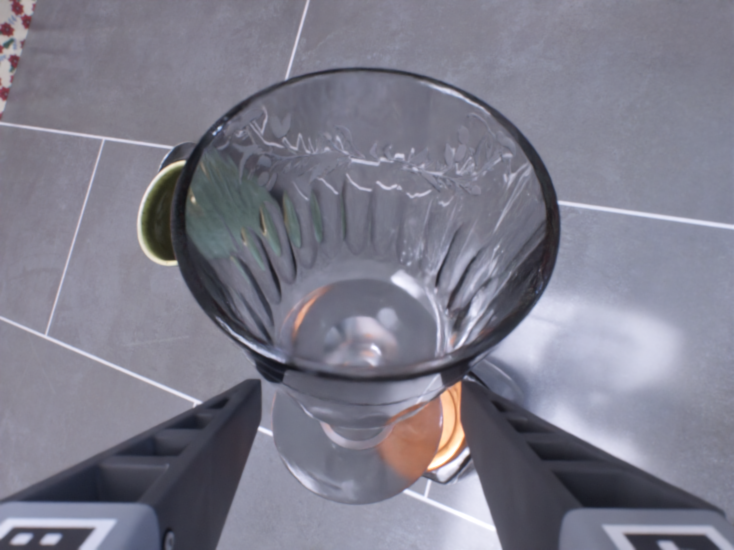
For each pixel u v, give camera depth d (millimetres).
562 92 408
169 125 584
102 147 626
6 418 623
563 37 415
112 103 631
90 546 66
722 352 340
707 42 371
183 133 573
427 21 468
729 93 361
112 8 659
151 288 558
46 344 613
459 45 451
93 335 583
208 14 586
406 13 479
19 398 618
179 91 586
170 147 578
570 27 414
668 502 81
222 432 111
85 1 685
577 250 386
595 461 93
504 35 436
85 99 654
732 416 332
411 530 405
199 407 124
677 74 376
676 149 369
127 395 548
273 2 548
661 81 380
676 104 374
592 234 383
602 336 370
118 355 562
